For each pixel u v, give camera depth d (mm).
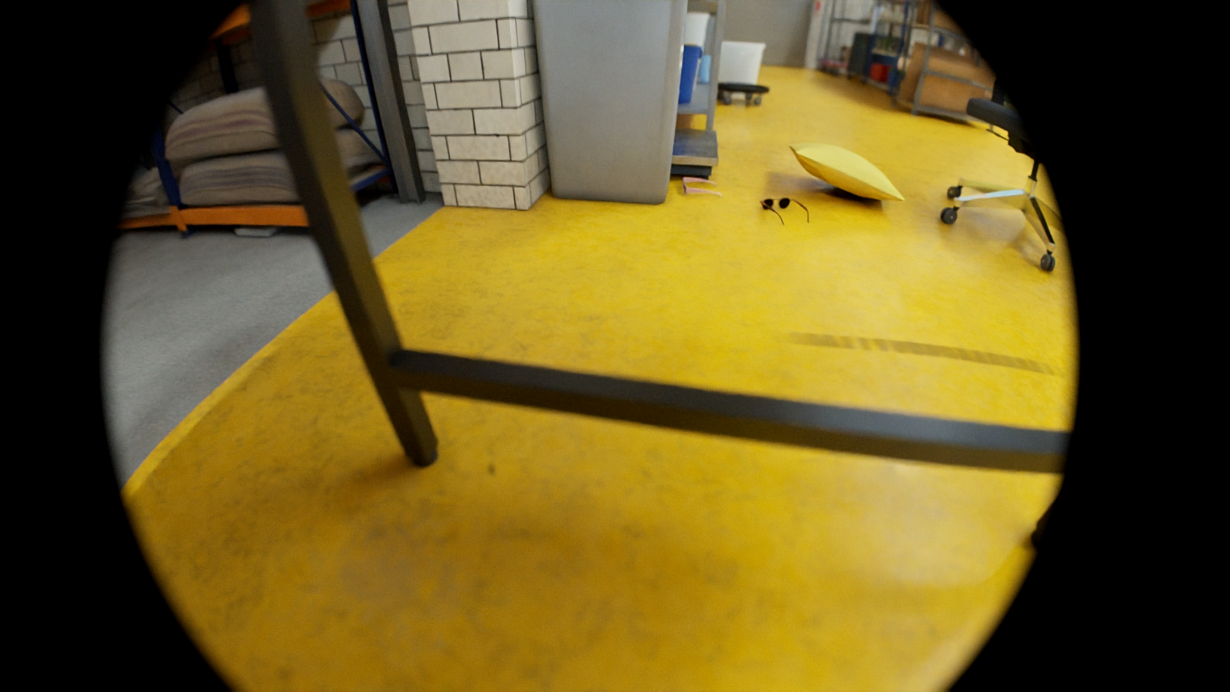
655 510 622
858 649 457
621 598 525
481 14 1212
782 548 568
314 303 1106
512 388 521
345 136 1548
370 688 438
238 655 447
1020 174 2283
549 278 1175
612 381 516
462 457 704
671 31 1236
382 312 524
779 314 1015
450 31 1260
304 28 339
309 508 626
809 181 1844
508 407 792
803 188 1763
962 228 1462
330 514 619
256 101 1202
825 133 2715
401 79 1527
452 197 1625
